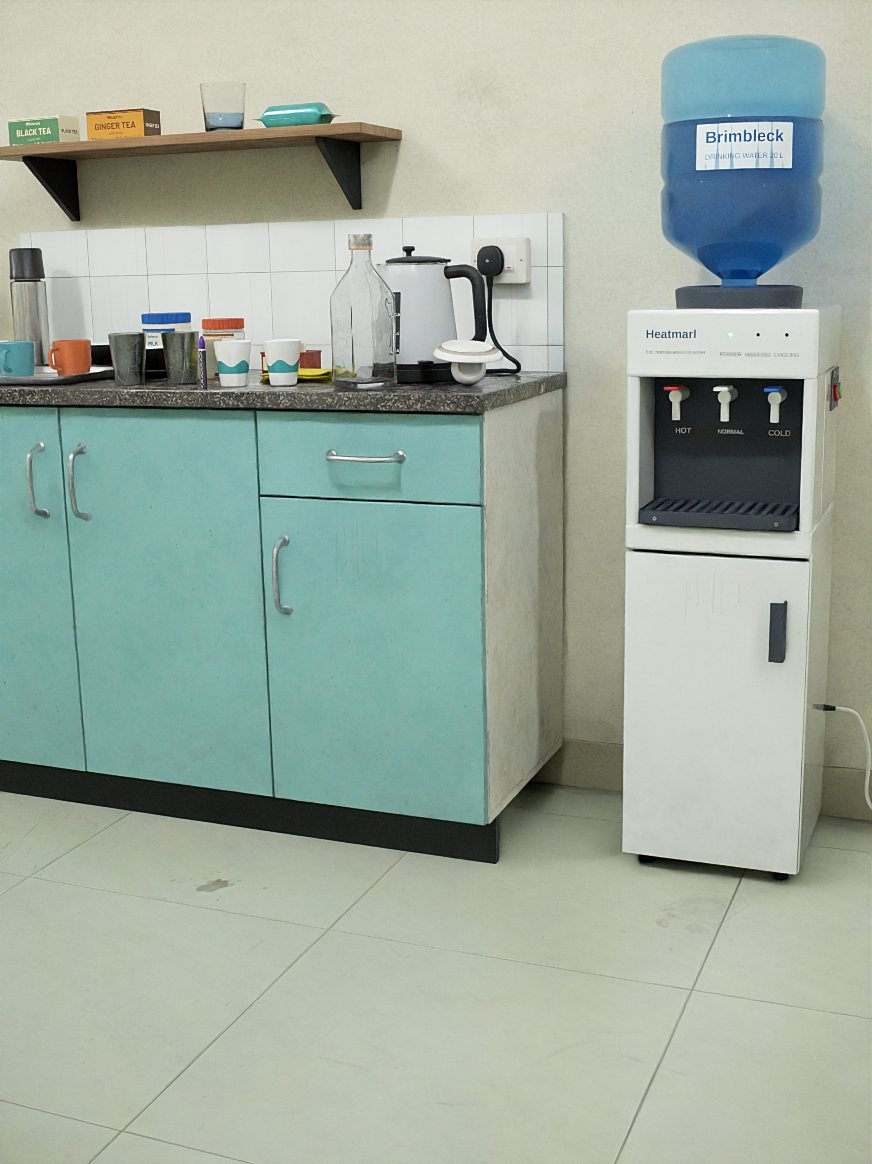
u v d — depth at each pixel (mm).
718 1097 1823
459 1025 2015
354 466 2439
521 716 2641
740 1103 1808
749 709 2381
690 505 2395
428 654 2462
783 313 2225
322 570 2505
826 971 2141
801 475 2274
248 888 2477
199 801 2773
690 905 2375
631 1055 1927
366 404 2384
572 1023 2013
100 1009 2076
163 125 2971
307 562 2513
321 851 2629
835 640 2672
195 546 2593
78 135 2967
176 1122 1794
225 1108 1823
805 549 2290
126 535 2645
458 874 2518
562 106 2652
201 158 2954
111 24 2967
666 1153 1709
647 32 2565
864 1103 1799
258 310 2966
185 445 2556
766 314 2235
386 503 2431
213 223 2975
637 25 2569
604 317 2707
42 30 3032
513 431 2494
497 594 2469
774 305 2313
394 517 2431
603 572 2816
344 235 2858
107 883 2507
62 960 2227
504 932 2295
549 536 2734
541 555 2693
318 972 2176
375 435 2412
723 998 2070
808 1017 2011
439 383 2531
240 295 2974
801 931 2272
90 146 2819
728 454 2423
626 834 2513
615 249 2672
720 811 2438
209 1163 1709
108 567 2676
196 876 2530
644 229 2644
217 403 2490
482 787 2477
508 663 2549
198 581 2607
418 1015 2045
